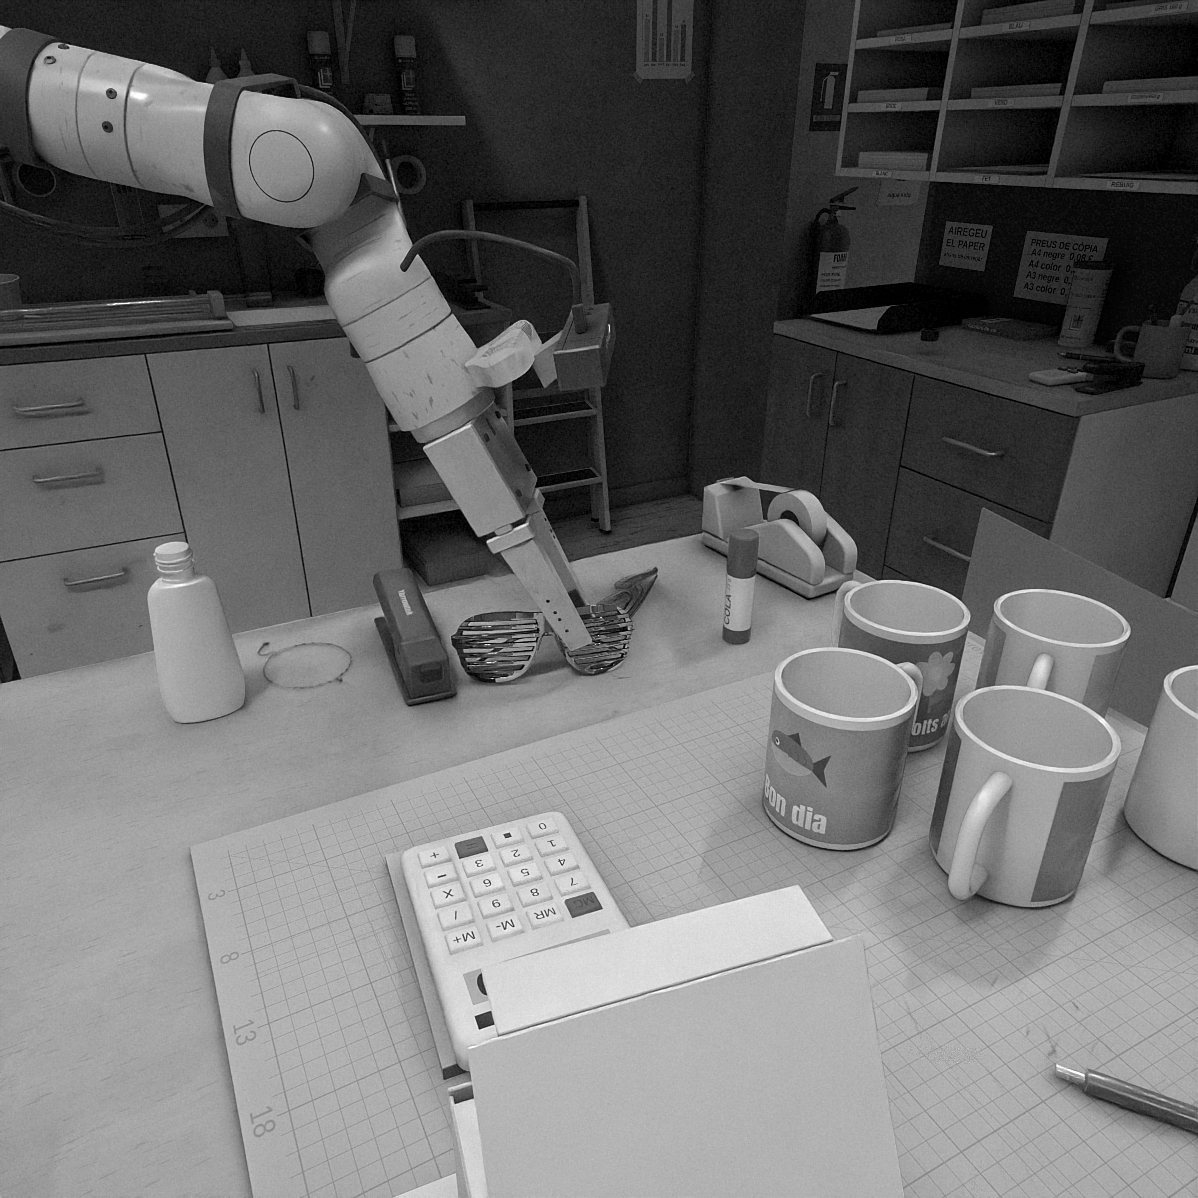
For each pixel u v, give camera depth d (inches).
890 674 22.35
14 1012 18.39
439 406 24.38
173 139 21.53
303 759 25.52
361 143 23.46
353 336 24.07
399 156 107.74
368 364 24.49
